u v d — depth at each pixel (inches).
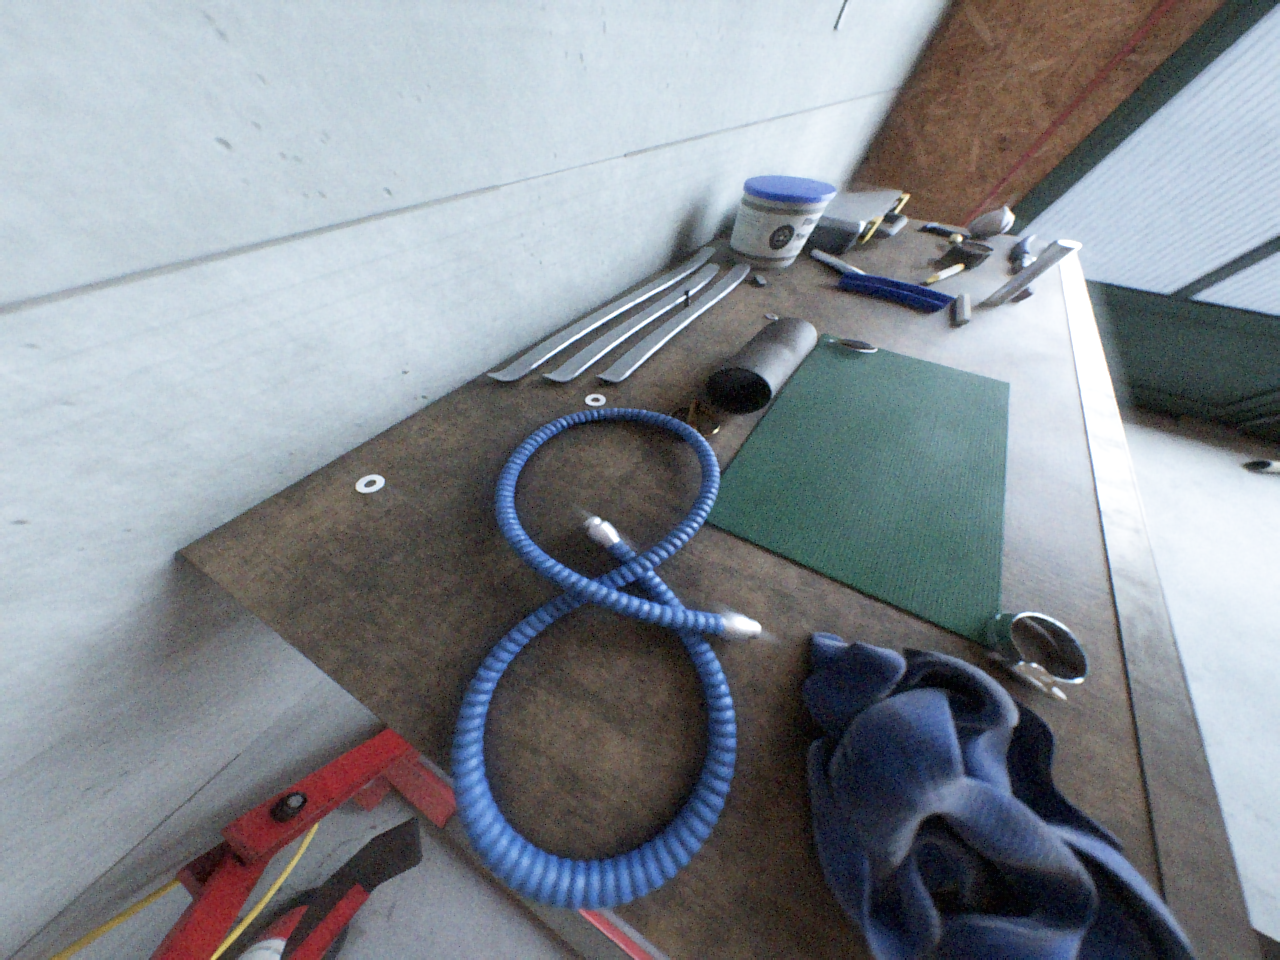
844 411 11.79
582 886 4.80
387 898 23.91
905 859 4.81
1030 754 6.05
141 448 6.53
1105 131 35.69
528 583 7.84
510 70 7.58
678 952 4.74
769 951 4.77
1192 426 57.39
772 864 5.28
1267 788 29.09
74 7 3.87
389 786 26.74
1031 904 4.60
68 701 8.23
